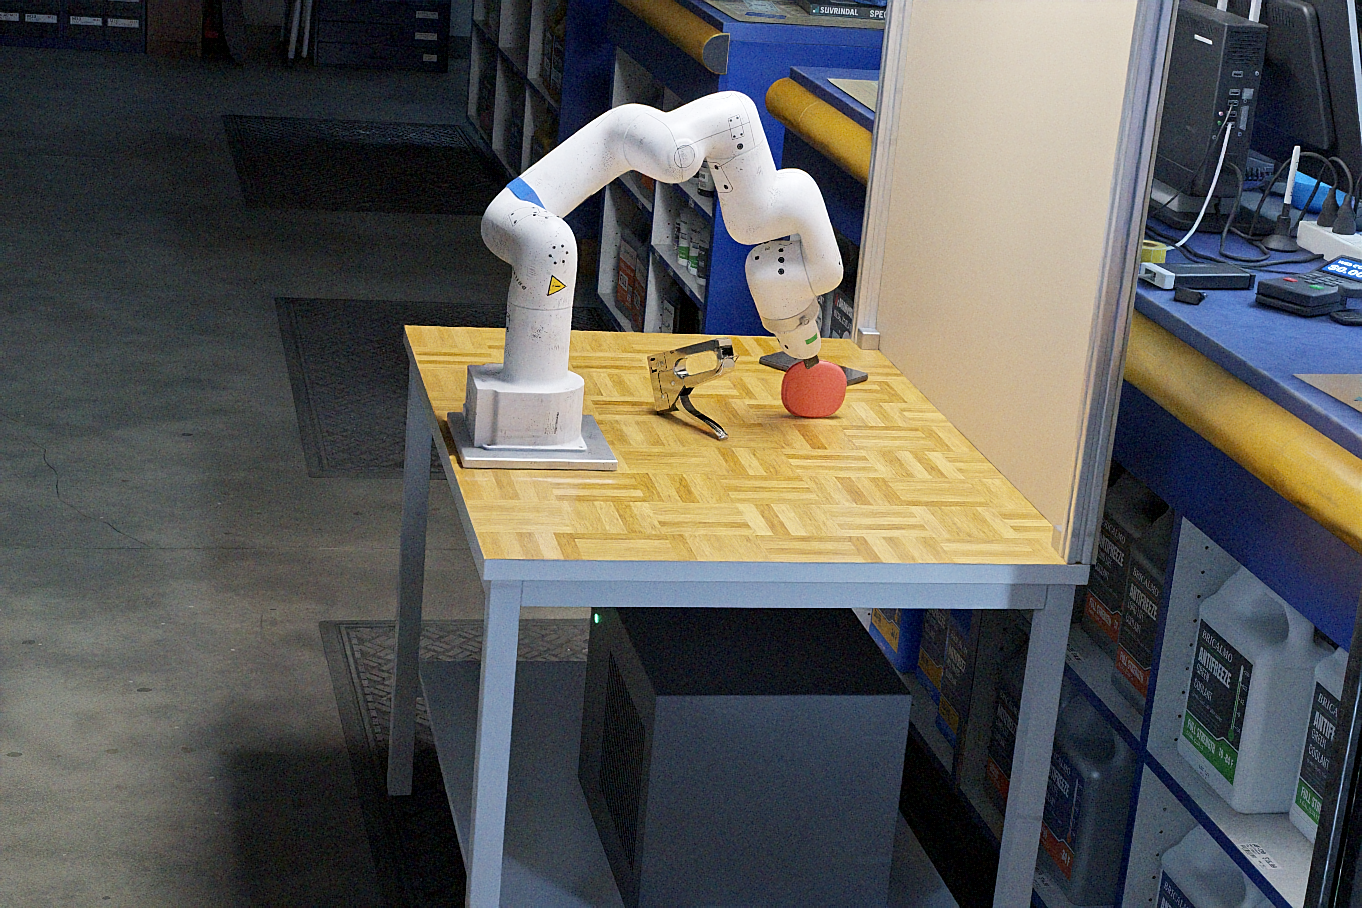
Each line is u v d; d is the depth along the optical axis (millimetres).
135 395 5599
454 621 4445
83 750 3822
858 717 2919
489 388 2961
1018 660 3585
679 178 2992
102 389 5620
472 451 2962
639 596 2715
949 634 3824
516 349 2976
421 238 7341
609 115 3068
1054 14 2957
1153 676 3012
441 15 10171
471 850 2784
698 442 3122
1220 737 2910
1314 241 3326
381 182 8030
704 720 2878
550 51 7201
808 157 4431
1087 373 2752
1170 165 3438
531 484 2904
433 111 9379
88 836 3554
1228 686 2891
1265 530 2686
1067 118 2908
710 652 2995
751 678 2928
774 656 3001
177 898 3404
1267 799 2872
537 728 3499
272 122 8849
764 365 3501
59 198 7420
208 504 4945
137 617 4351
